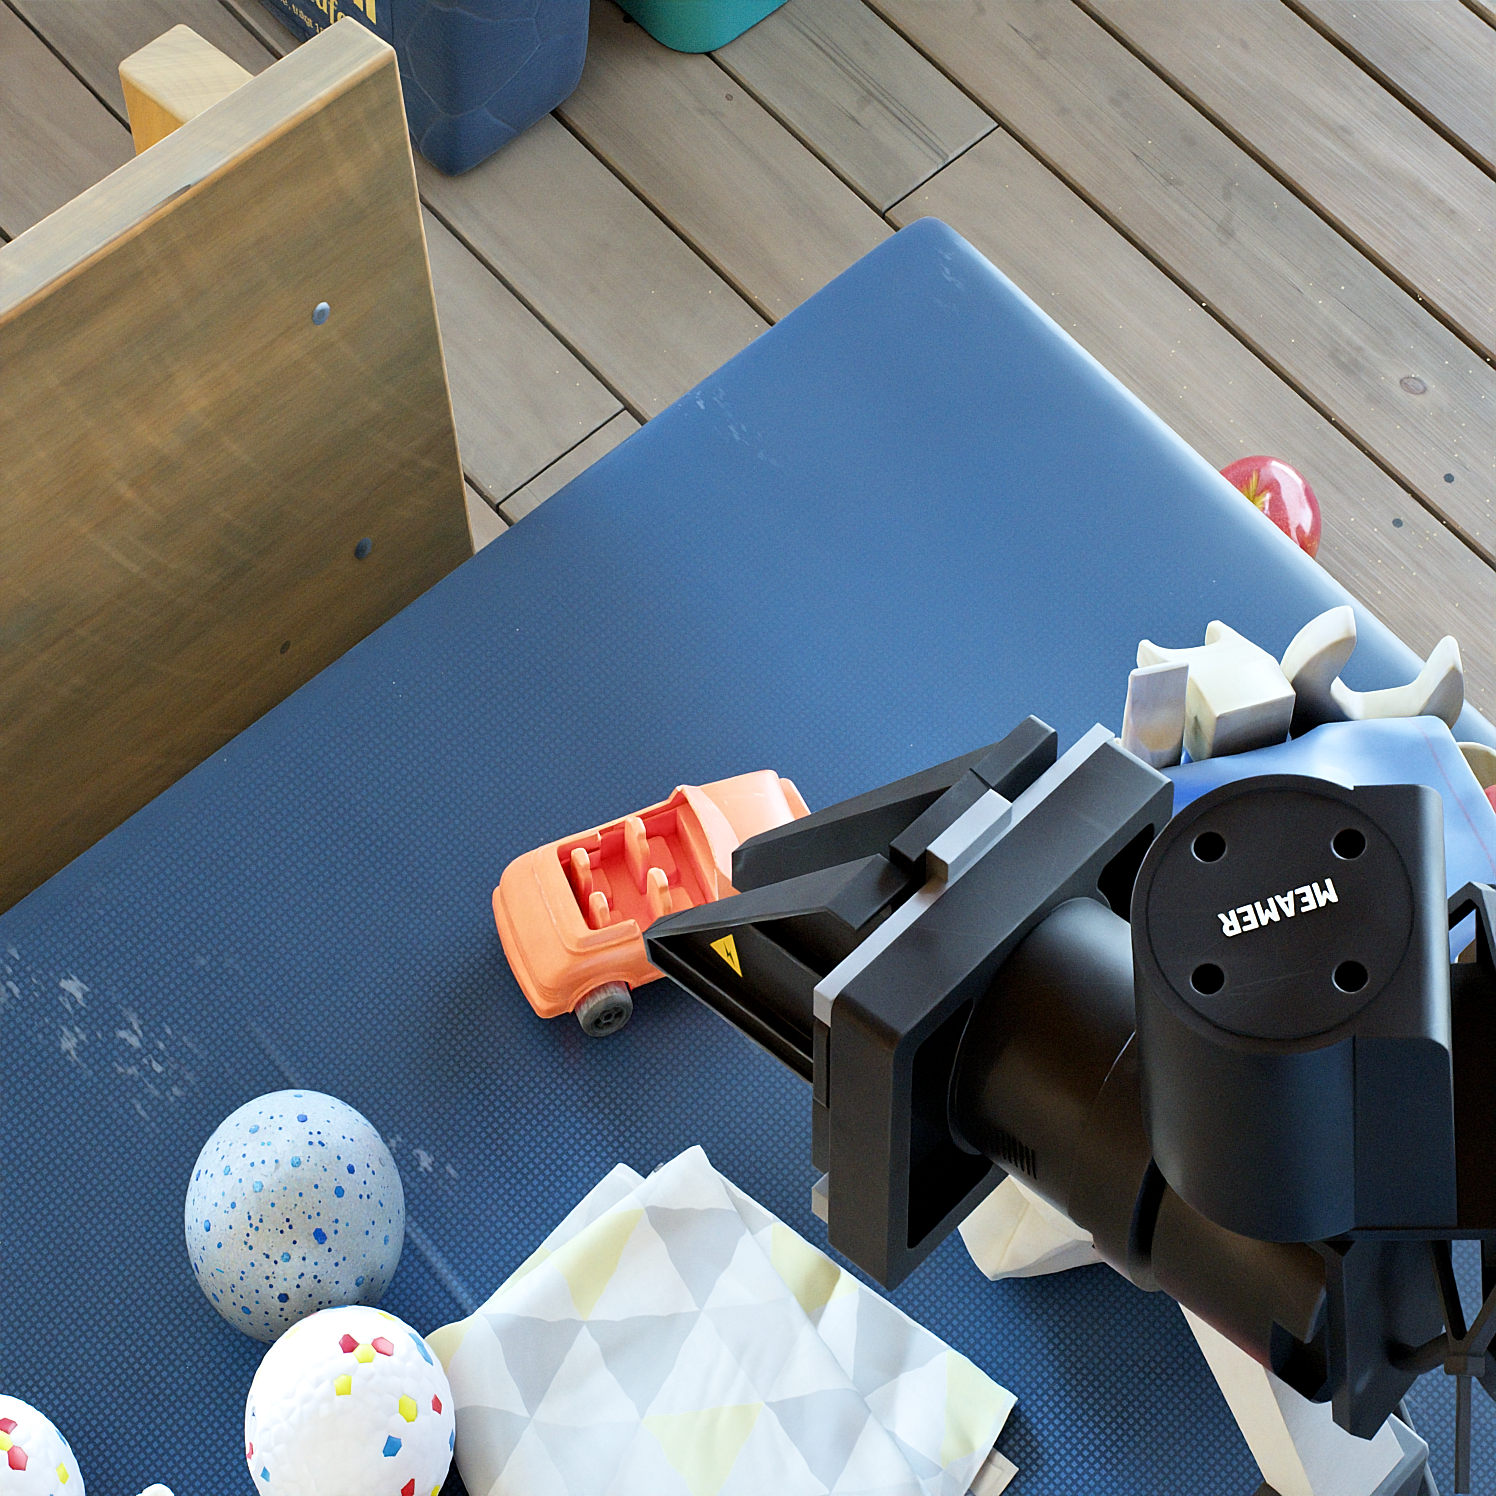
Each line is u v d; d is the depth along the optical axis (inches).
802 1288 51.84
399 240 59.72
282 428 59.64
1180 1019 31.68
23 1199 52.28
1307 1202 32.69
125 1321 51.40
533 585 57.89
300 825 55.52
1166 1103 32.73
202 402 58.29
